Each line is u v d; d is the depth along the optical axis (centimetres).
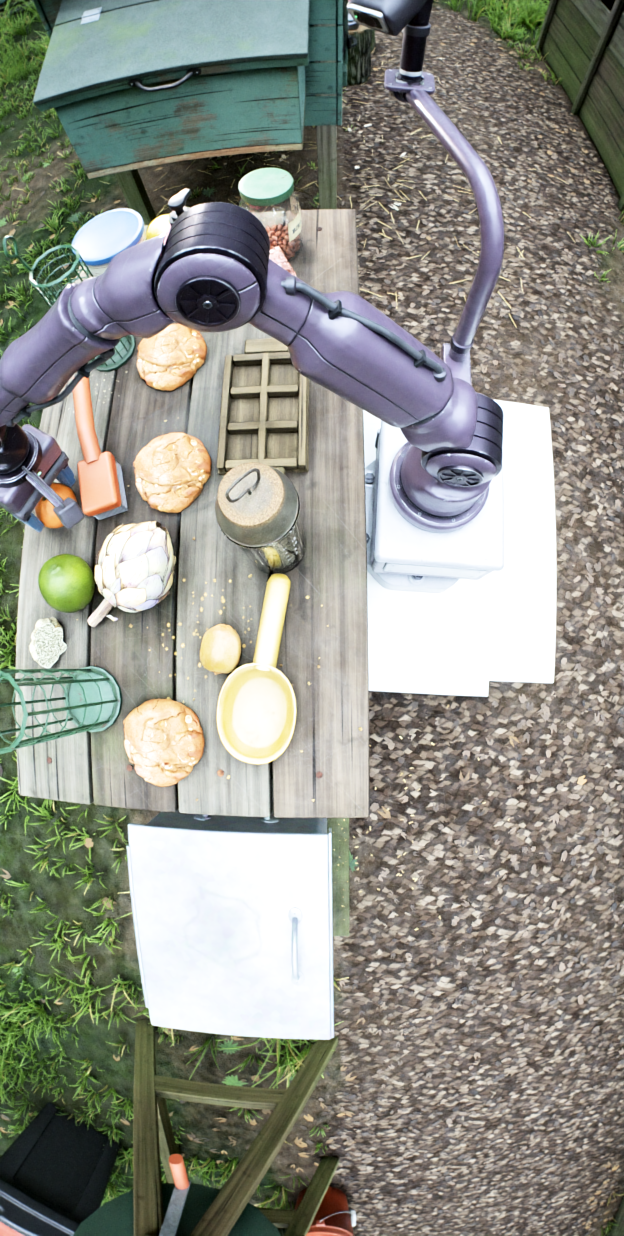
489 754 127.8
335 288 63.6
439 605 77.5
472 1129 111.6
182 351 59.7
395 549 60.7
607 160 151.6
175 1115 112.3
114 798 55.7
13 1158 80.8
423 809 126.2
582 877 123.4
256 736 56.4
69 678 55.5
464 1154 109.7
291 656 57.7
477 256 146.8
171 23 56.3
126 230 54.5
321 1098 114.0
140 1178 58.7
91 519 59.7
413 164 153.1
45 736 41.5
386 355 33.1
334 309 29.9
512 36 170.7
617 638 131.4
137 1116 77.3
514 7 177.6
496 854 124.5
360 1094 114.4
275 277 27.4
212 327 28.4
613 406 139.9
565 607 132.5
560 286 145.4
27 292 145.2
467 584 77.9
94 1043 115.8
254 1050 116.8
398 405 38.0
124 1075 114.3
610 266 147.4
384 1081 115.1
